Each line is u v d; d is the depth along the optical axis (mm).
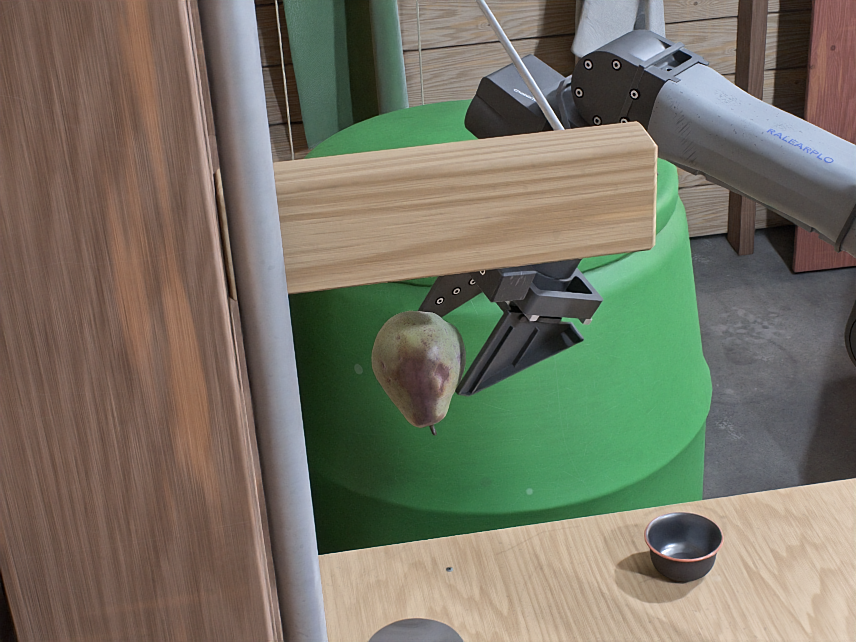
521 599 1333
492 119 1087
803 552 1368
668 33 3469
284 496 560
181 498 510
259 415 545
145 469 502
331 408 1548
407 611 1327
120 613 530
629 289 1475
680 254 1546
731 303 3489
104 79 435
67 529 509
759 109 981
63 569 516
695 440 1622
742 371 3234
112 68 434
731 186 992
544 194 546
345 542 1613
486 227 549
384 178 534
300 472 558
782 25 3505
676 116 983
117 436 494
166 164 451
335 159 547
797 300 3485
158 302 473
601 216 554
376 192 535
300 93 3255
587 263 1442
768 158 954
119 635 534
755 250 3709
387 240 545
